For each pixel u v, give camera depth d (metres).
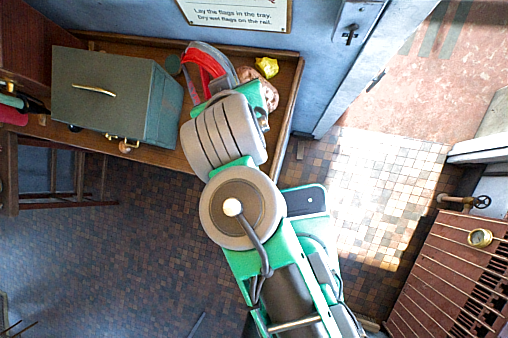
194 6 0.472
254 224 0.165
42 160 1.624
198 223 1.806
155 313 2.113
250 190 0.166
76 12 0.615
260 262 0.178
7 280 2.607
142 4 0.519
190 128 0.196
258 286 0.185
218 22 0.506
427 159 1.325
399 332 1.285
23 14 0.546
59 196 1.714
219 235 0.178
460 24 1.172
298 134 1.383
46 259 2.362
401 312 1.314
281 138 0.610
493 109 1.170
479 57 1.179
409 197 1.387
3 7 0.509
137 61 0.532
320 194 1.285
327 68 0.611
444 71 1.226
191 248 1.870
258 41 0.560
